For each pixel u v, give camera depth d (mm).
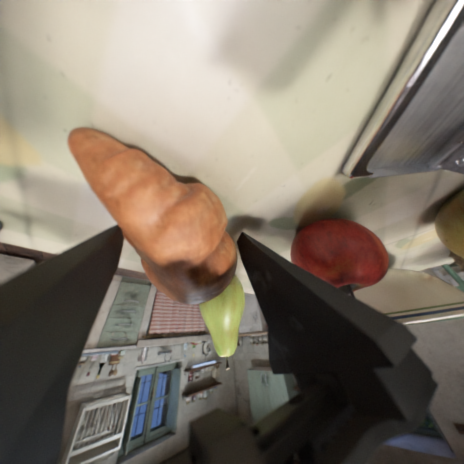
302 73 51
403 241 176
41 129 56
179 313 2238
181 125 61
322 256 97
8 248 1261
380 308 137
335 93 56
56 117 54
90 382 1617
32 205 85
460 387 1312
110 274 57
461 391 1300
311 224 118
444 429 1281
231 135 66
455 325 1465
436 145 76
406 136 71
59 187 77
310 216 119
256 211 108
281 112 60
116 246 60
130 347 1616
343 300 52
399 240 173
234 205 101
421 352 1550
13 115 52
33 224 97
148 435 1832
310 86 54
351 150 76
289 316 63
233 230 125
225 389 2715
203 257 61
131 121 58
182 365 2393
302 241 113
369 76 53
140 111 56
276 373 71
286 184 91
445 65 51
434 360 1473
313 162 80
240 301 177
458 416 1261
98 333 1505
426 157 82
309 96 57
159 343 1838
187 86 51
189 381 2237
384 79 54
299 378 59
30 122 54
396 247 190
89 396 1563
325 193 100
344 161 81
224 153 72
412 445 1405
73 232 108
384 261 86
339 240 94
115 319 1660
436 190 107
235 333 165
